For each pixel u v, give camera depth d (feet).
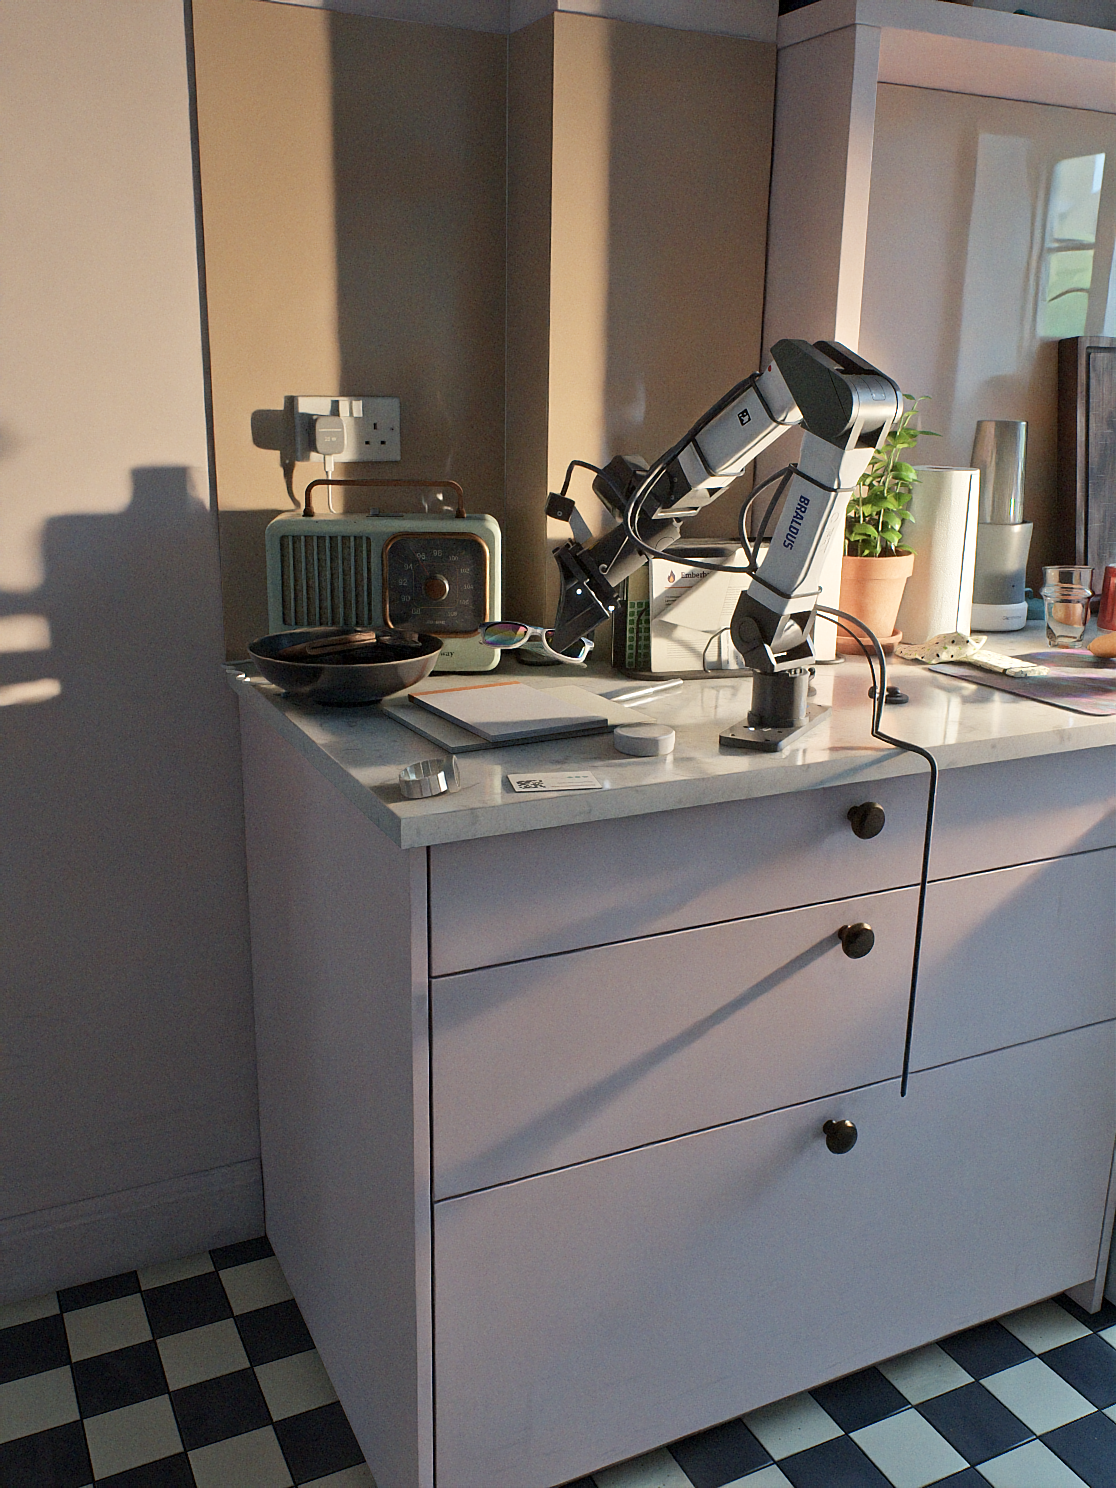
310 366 5.775
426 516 5.700
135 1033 6.197
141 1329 6.060
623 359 5.920
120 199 5.299
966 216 6.923
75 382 5.392
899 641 6.651
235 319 5.589
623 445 6.026
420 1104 4.310
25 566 5.482
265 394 5.720
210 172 5.405
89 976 6.032
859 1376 5.850
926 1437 5.520
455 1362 4.640
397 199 5.762
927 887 5.082
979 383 7.234
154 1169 6.411
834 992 5.003
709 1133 4.900
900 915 5.056
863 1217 5.387
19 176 5.124
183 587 5.786
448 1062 4.317
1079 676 5.930
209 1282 6.374
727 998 4.776
